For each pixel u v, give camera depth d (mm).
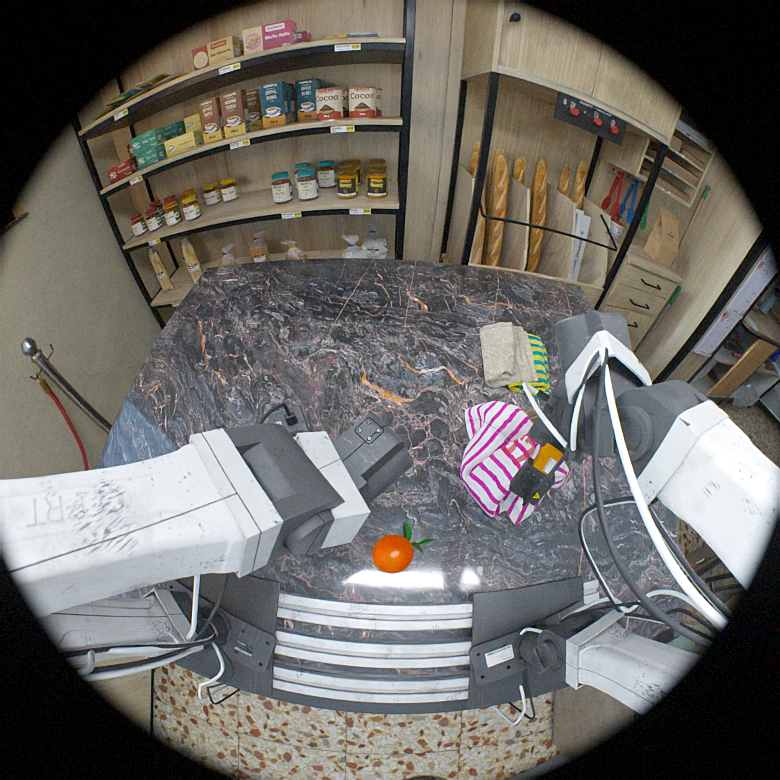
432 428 565
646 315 1078
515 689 250
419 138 944
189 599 241
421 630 356
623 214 1033
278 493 149
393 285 824
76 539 60
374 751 546
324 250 1401
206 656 267
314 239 1349
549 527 445
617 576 370
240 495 128
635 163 631
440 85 724
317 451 215
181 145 652
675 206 874
